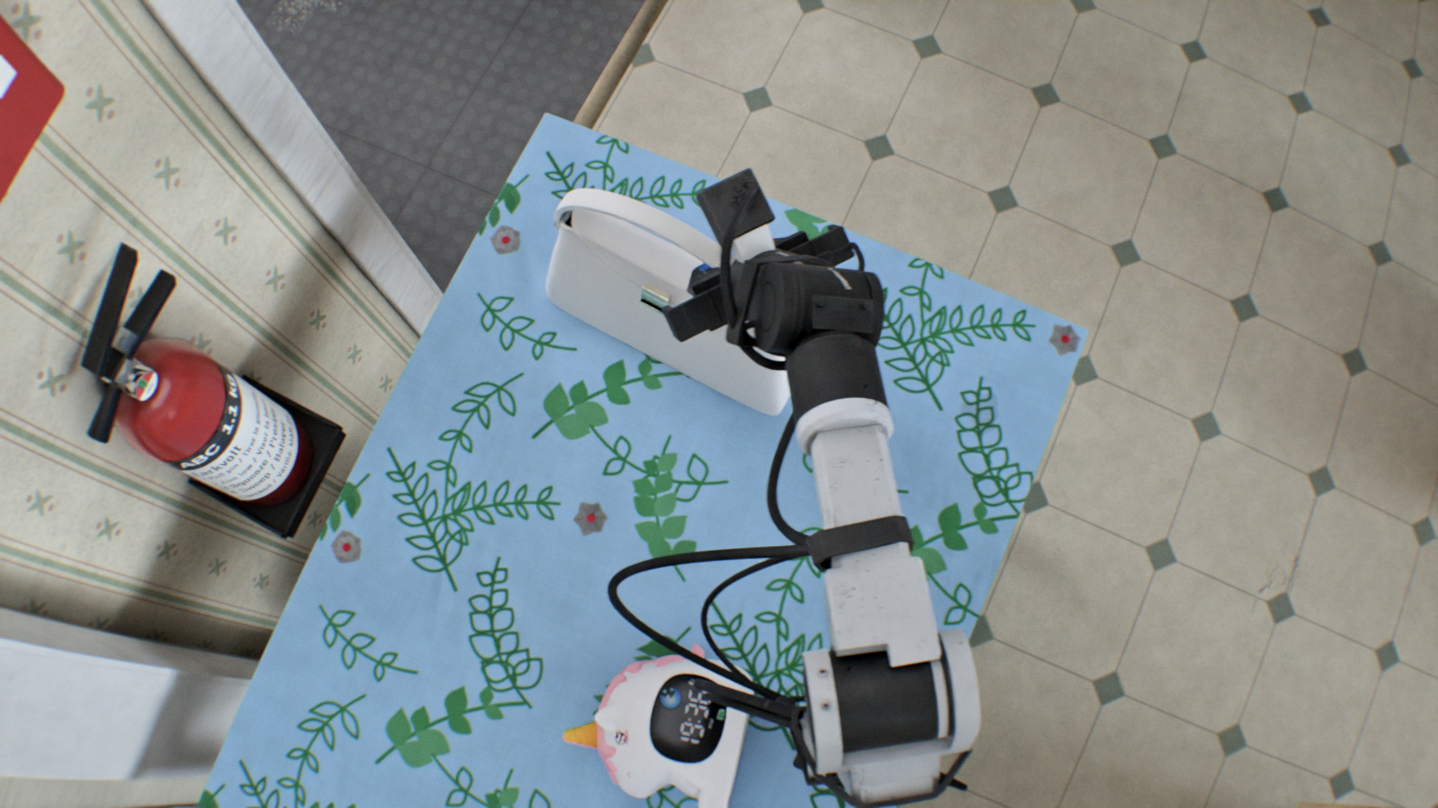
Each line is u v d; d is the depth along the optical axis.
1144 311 1.884
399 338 1.537
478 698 1.043
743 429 1.106
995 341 1.121
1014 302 1.132
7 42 0.594
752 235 0.836
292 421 1.138
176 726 1.118
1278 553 1.762
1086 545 1.781
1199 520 1.783
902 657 0.614
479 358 1.135
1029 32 2.041
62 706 0.888
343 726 1.039
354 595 1.074
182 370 0.919
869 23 2.055
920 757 0.650
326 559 1.084
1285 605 1.738
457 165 2.004
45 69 0.644
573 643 1.055
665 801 1.012
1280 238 1.913
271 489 1.116
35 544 0.929
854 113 2.003
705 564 1.072
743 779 1.016
